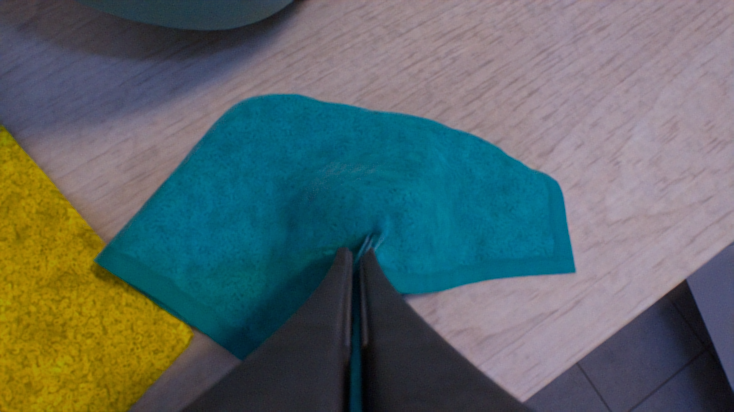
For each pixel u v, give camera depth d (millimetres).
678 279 176
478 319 170
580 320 171
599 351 1030
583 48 203
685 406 1002
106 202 178
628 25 208
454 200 171
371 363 72
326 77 196
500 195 176
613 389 1008
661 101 197
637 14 209
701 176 188
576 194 184
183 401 159
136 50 197
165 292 160
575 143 190
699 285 899
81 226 169
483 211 176
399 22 204
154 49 197
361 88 195
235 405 57
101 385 156
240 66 196
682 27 208
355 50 200
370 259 127
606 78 199
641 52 204
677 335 1044
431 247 153
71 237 169
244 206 173
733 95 199
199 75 194
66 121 187
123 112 189
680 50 205
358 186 149
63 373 155
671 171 188
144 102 190
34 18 200
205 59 196
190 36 199
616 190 185
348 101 193
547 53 202
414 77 197
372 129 176
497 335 168
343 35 202
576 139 191
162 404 159
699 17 210
